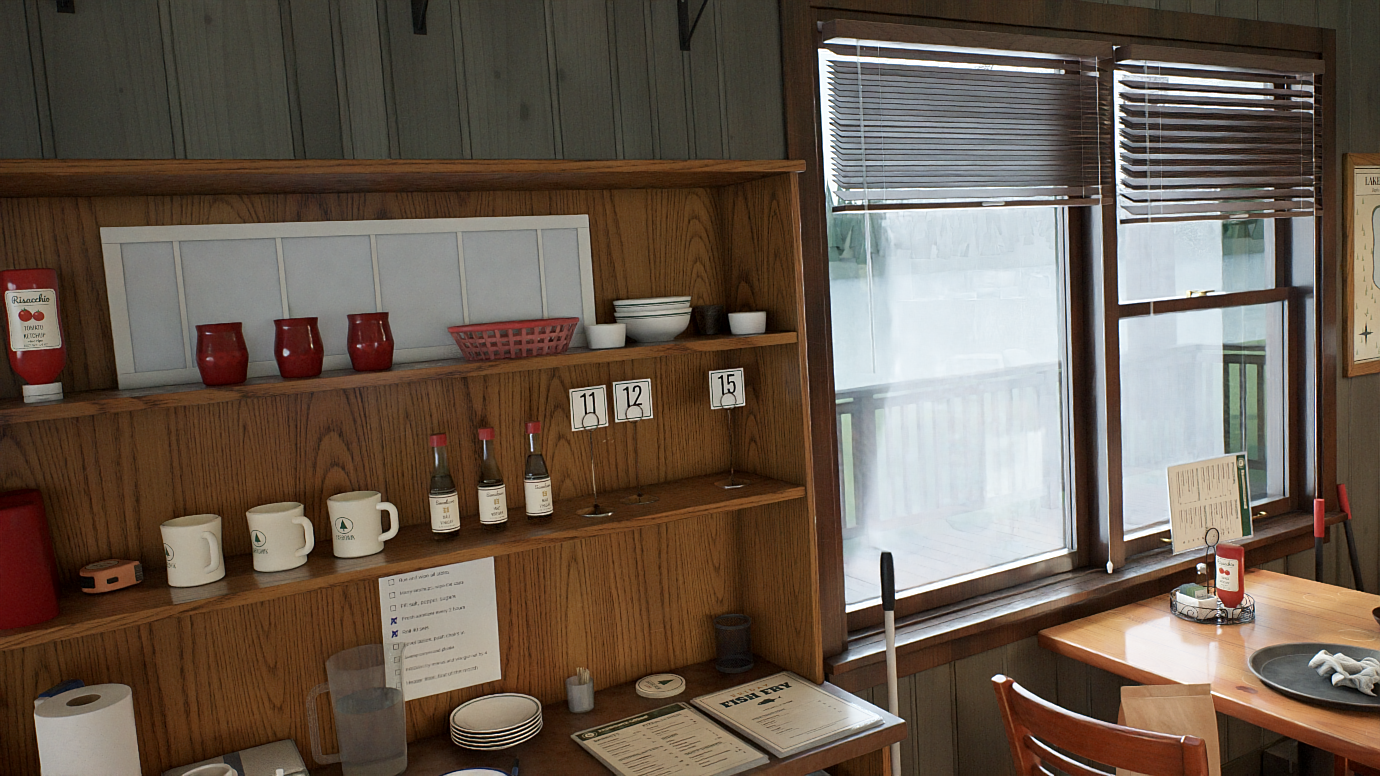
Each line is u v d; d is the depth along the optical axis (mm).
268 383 1513
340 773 1791
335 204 1788
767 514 2131
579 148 2023
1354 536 3483
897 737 1843
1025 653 2724
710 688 2059
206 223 1690
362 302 1741
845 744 1786
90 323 1617
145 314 1582
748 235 2085
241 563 1679
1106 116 2704
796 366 1988
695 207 2141
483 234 1838
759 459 2136
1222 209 2979
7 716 1591
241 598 1510
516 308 1875
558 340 1854
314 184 1644
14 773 1600
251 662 1762
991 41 2479
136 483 1661
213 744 1739
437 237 1797
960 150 2486
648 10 2080
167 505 1685
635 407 1952
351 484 1828
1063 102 2641
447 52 1885
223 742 1747
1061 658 2794
